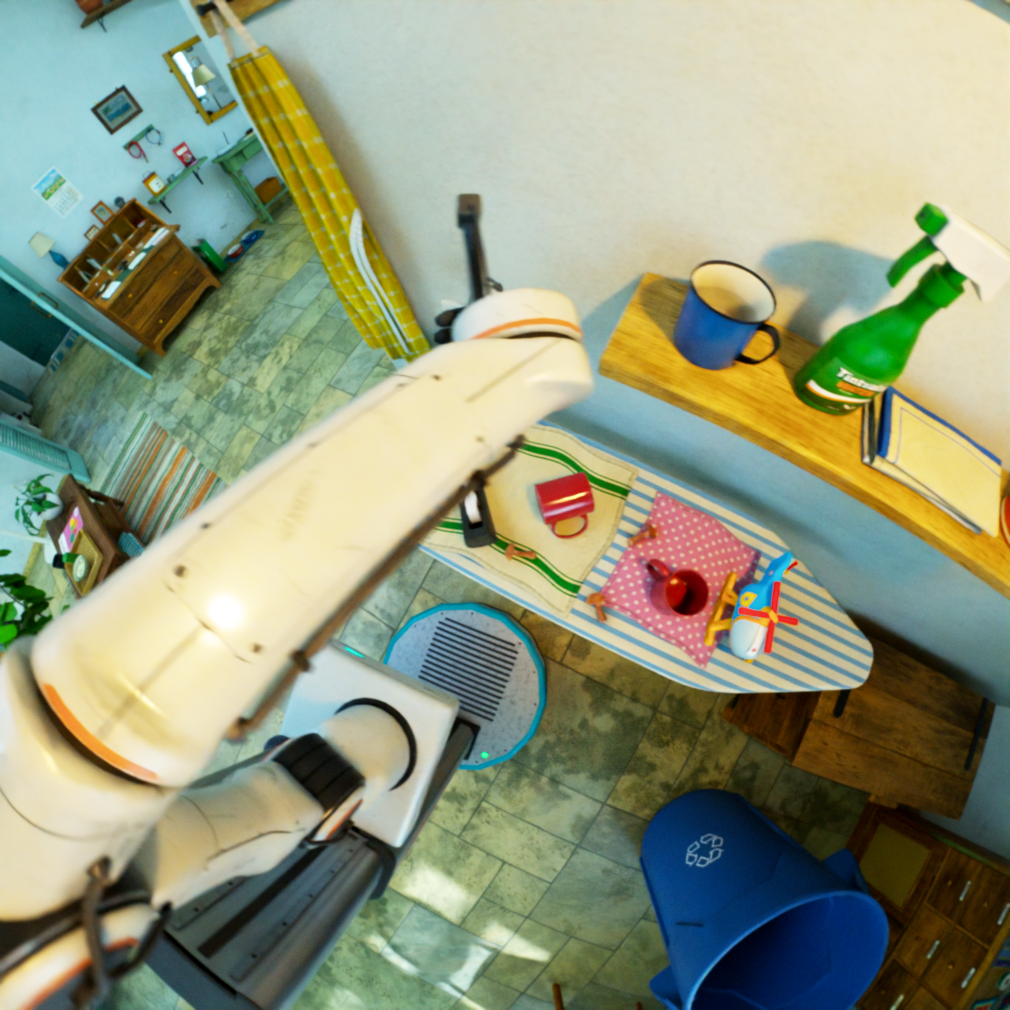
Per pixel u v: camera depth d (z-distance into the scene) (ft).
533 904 3.631
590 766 4.222
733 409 1.061
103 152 4.146
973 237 0.354
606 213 1.129
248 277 8.180
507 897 3.698
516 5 0.544
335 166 1.237
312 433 0.433
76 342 9.560
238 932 0.690
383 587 5.226
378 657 4.929
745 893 1.902
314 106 1.027
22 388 8.959
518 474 2.435
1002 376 0.660
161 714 0.252
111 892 0.204
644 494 2.310
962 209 0.438
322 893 1.052
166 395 7.201
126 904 0.217
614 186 1.011
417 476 0.488
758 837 2.589
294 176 1.337
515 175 1.128
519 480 2.421
